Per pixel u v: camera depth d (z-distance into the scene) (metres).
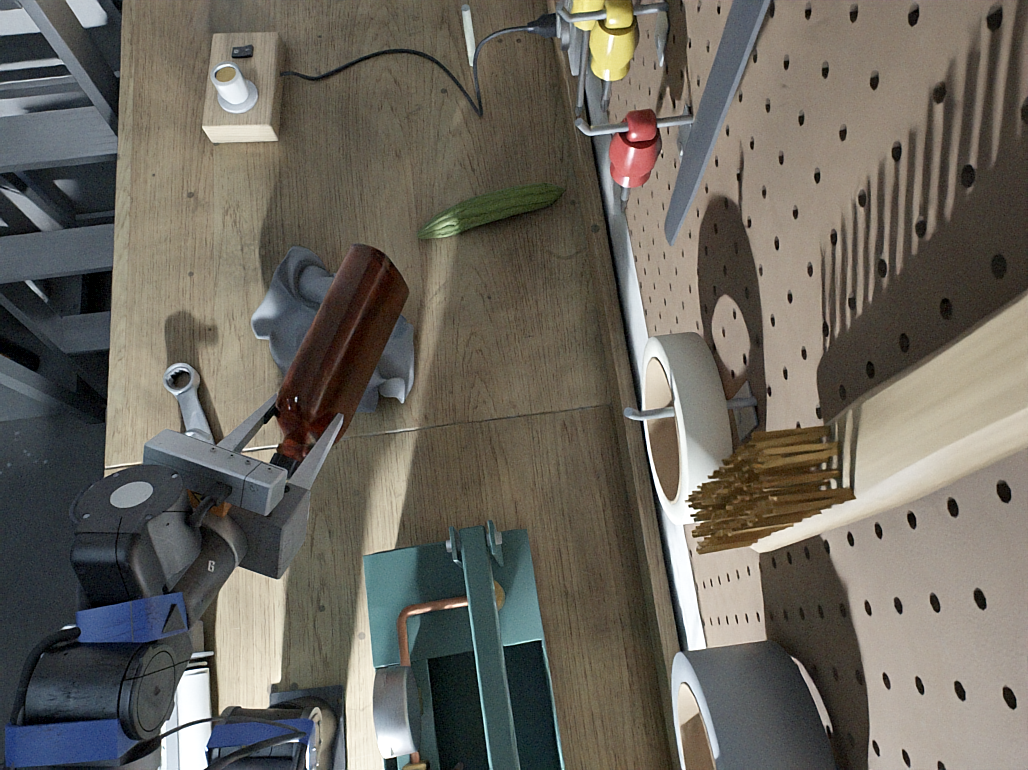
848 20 0.250
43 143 1.200
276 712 0.703
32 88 1.369
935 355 0.157
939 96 0.209
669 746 0.807
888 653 0.278
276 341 0.933
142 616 0.448
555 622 0.849
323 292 0.906
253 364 0.948
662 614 0.782
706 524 0.283
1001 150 0.184
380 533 0.883
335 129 1.048
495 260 0.983
